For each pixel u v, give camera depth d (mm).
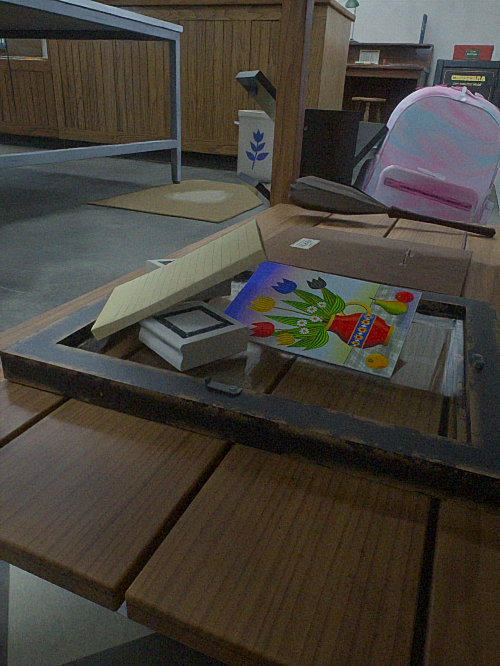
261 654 207
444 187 1230
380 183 1253
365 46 5131
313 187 943
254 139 2697
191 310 418
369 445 293
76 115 3476
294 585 236
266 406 325
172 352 375
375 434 303
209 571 240
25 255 1384
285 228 890
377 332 421
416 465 287
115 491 285
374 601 230
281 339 423
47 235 1581
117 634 433
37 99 3547
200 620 218
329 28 2743
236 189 2518
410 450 291
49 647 420
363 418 318
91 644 424
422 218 928
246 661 212
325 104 2972
